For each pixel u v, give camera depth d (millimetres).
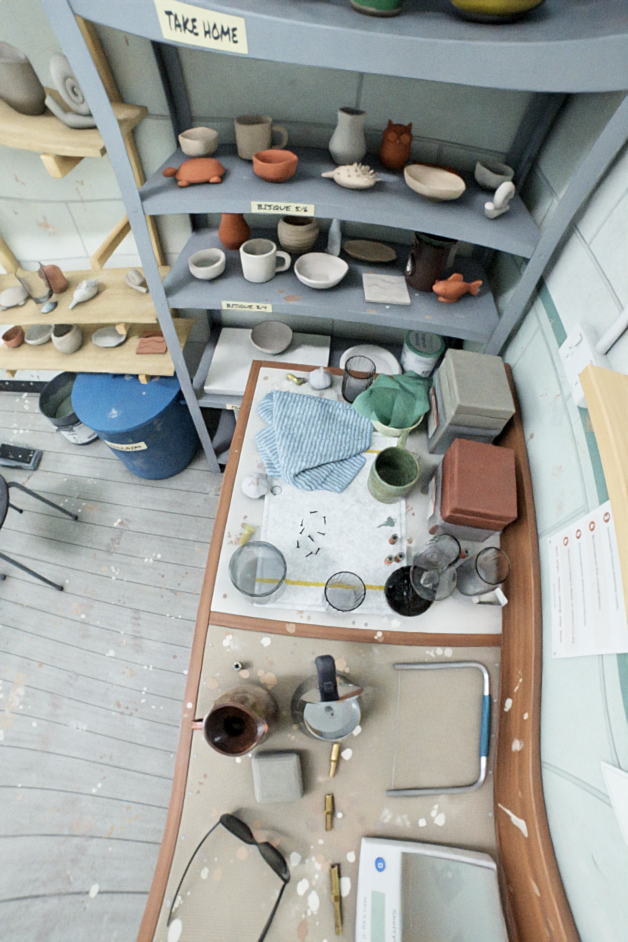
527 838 471
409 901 471
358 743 600
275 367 947
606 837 387
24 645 1249
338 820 535
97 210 909
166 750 1142
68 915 949
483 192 692
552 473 650
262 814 534
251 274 830
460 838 526
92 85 448
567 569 558
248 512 782
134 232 657
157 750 1138
